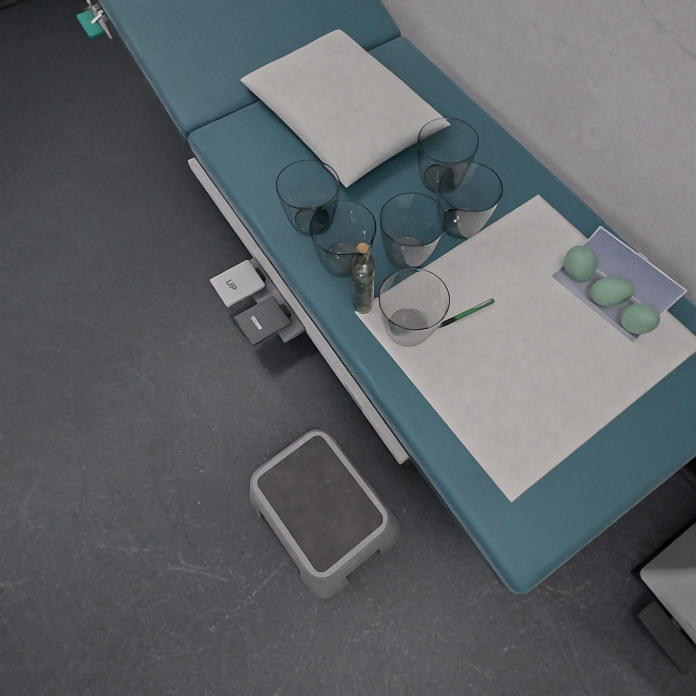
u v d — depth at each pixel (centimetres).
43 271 170.5
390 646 125.6
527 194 113.4
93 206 181.6
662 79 93.9
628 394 94.1
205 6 127.5
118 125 197.6
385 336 99.1
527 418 92.3
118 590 130.9
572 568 132.7
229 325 162.0
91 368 156.1
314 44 123.9
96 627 127.5
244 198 113.2
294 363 156.6
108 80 207.9
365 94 114.9
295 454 122.9
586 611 128.6
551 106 118.3
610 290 96.9
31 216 179.8
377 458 144.6
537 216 110.8
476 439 90.7
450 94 126.3
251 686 122.3
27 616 128.6
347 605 129.3
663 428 91.5
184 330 161.3
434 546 135.0
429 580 131.6
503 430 91.4
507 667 123.7
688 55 88.1
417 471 143.0
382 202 112.6
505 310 101.4
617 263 101.5
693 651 119.3
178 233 176.6
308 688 122.1
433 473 89.2
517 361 96.9
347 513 117.3
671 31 88.4
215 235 176.2
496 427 91.6
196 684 122.5
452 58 138.0
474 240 108.3
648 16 90.3
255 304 165.1
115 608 129.2
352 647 125.6
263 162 117.5
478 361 96.9
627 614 128.3
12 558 134.1
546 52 111.9
